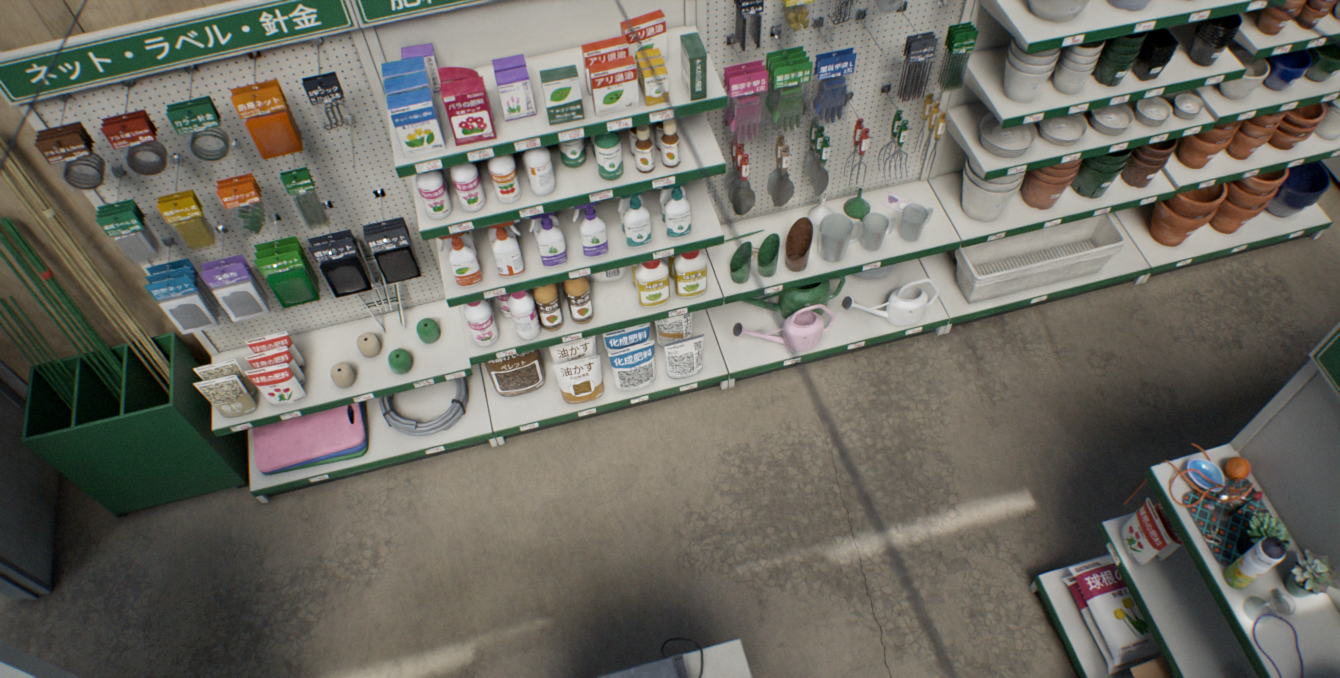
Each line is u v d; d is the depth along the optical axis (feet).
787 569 10.921
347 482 11.667
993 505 11.270
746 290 11.062
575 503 11.442
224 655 10.519
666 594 10.800
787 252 11.194
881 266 11.335
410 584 10.936
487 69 8.752
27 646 10.605
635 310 10.951
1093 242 12.609
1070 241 12.616
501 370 11.305
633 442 11.868
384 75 7.929
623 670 7.007
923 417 11.943
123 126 7.564
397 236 9.479
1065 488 11.358
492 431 11.586
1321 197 13.750
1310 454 7.461
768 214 11.678
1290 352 12.302
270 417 10.527
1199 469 8.190
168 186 8.892
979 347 12.484
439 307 11.296
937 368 12.327
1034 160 10.472
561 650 10.481
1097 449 11.625
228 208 8.587
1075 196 11.718
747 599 10.742
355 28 7.959
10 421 10.991
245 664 10.460
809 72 9.175
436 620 10.698
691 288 10.847
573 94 8.082
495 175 8.644
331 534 11.296
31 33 7.549
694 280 10.734
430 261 10.764
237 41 7.741
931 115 10.408
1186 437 11.674
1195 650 8.598
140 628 10.704
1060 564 10.844
